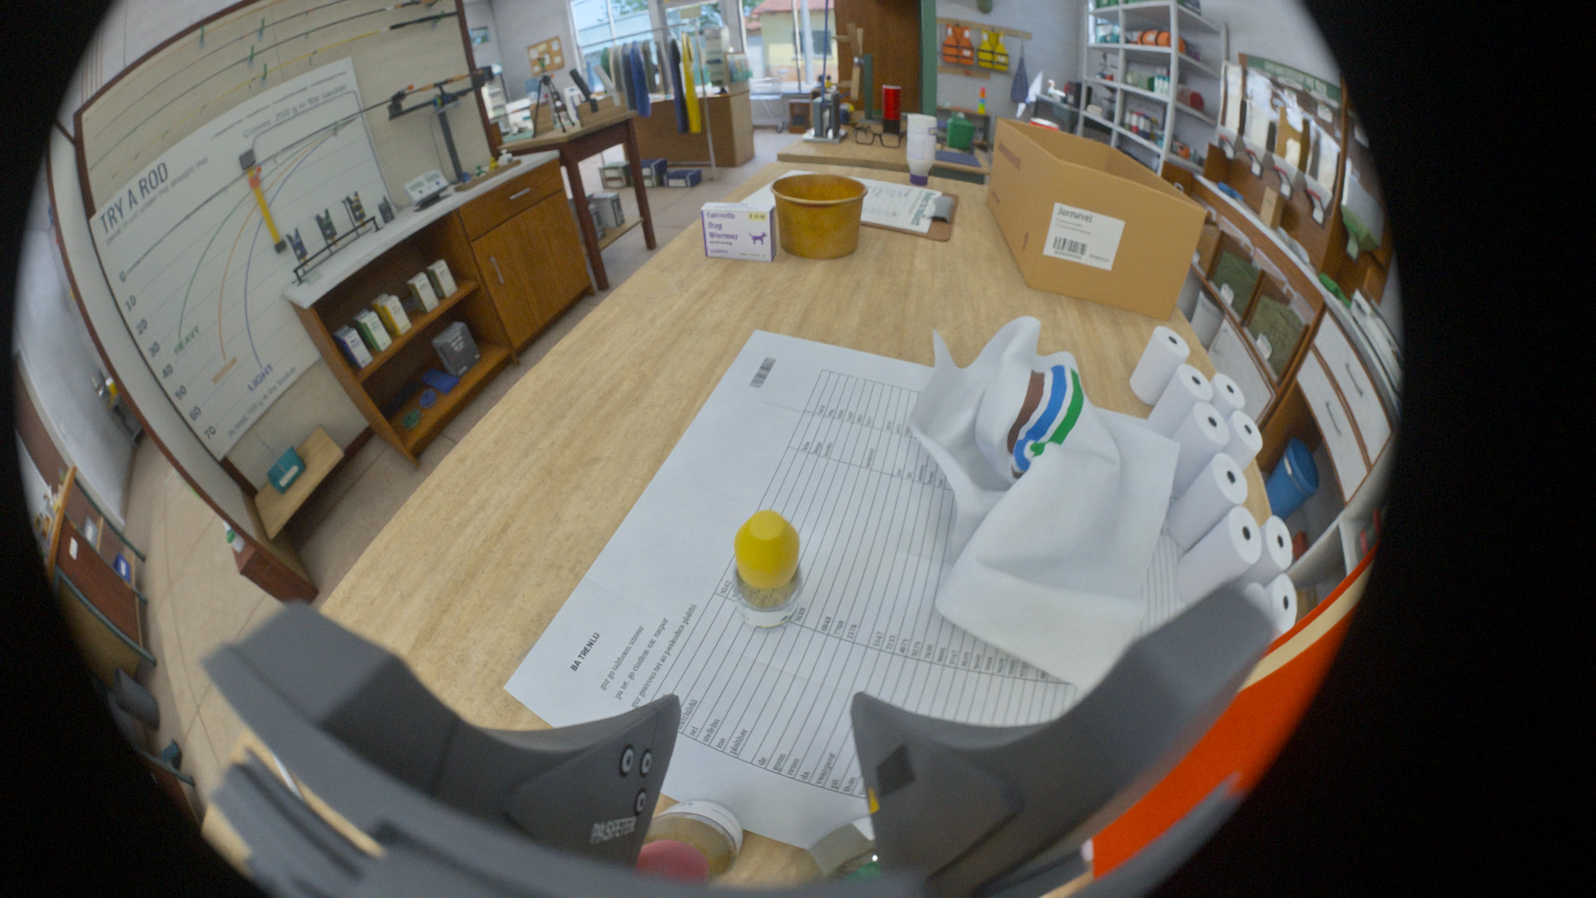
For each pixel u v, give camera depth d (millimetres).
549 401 339
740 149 3930
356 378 1151
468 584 215
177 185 527
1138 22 1359
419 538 241
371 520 1212
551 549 234
